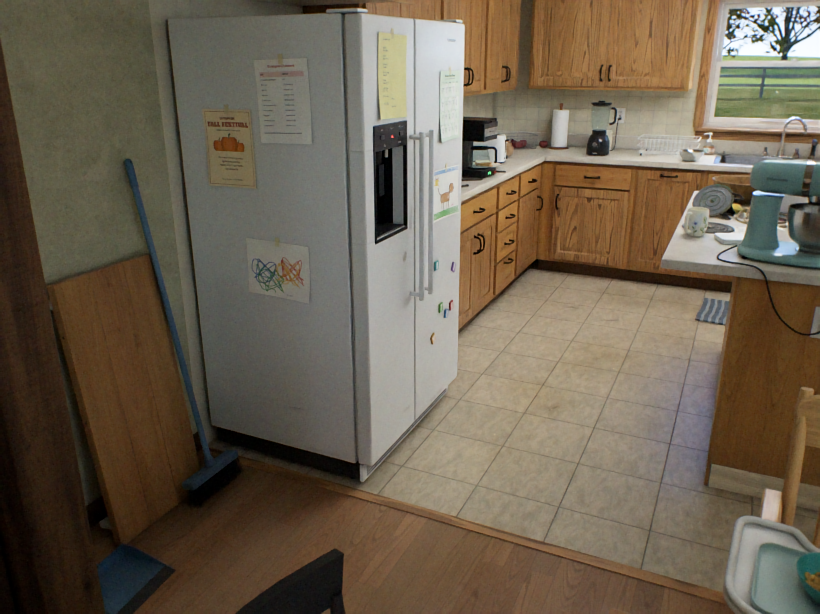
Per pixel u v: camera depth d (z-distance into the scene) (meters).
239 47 2.417
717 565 2.346
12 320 1.485
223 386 2.946
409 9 3.572
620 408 3.392
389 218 2.722
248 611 0.868
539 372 3.781
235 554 2.409
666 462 2.941
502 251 4.605
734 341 2.564
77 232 2.336
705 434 3.156
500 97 5.843
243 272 2.712
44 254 2.235
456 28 2.883
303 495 2.731
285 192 2.515
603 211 5.151
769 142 5.084
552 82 5.318
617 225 5.136
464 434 3.166
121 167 2.464
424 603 2.189
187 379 2.634
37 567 1.631
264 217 2.589
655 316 4.583
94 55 2.301
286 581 0.923
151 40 2.507
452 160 3.042
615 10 4.984
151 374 2.543
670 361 3.909
